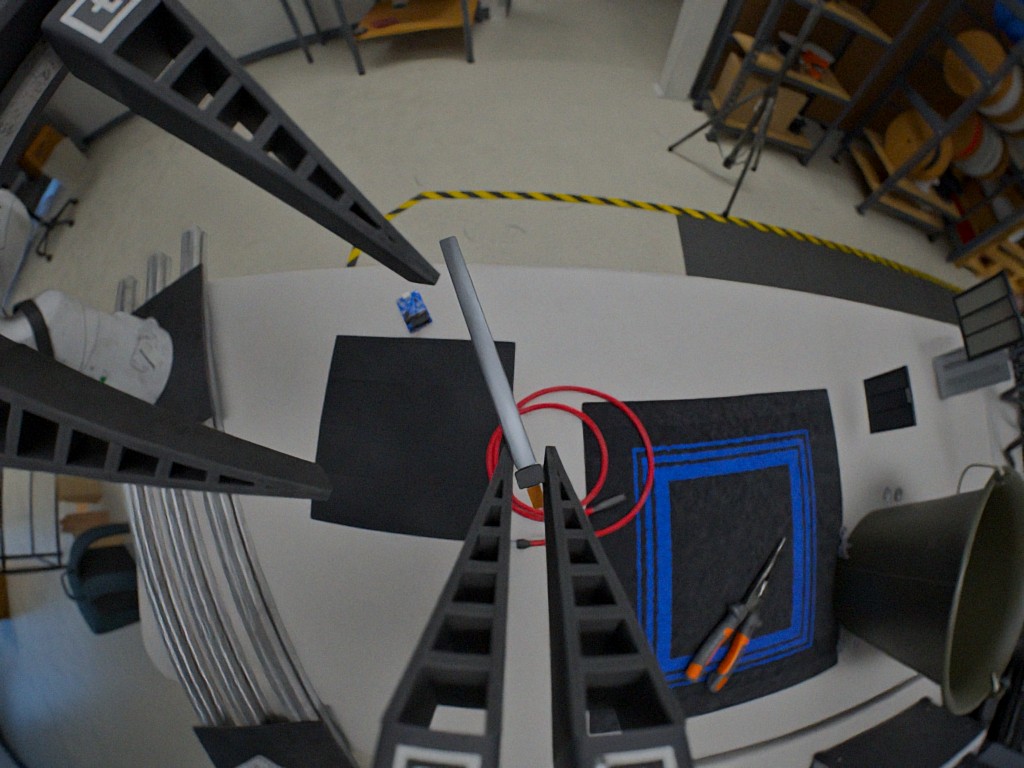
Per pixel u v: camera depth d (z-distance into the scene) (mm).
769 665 365
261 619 373
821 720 329
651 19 1899
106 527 770
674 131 1535
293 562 430
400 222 1420
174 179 1639
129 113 1971
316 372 493
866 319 490
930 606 203
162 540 431
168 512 409
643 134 1526
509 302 509
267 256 1417
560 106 1584
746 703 355
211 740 310
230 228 1478
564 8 1929
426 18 1520
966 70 485
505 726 369
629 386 475
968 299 231
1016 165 632
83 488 1073
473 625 73
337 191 81
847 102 1022
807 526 412
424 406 476
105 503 1159
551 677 76
